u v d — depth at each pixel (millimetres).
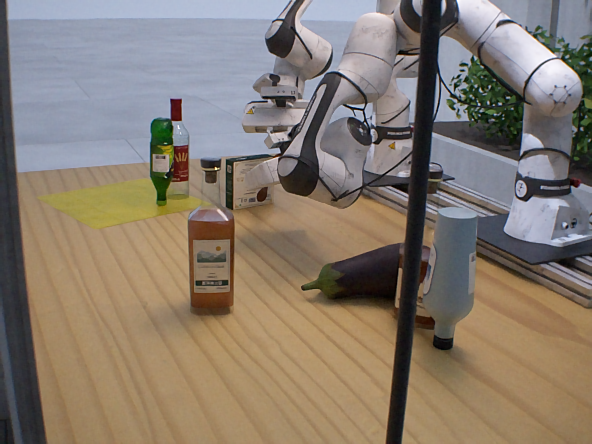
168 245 1537
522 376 1031
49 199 1848
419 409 941
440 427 899
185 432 871
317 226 1703
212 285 1186
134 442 844
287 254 1509
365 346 1115
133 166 2241
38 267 1382
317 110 1341
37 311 1187
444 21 1355
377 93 1393
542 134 1460
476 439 873
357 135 1368
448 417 922
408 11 1347
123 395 947
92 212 1748
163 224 1678
